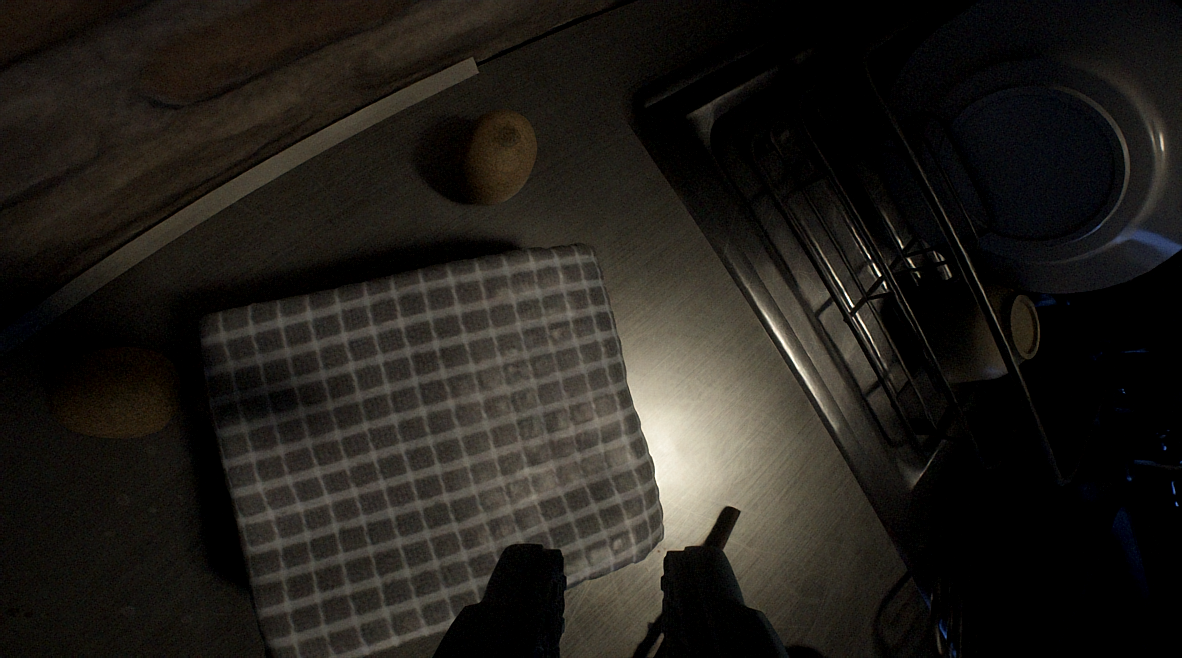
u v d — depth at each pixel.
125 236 0.197
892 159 0.342
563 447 0.195
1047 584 0.496
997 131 0.260
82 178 0.148
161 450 0.193
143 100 0.140
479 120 0.226
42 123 0.114
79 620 0.167
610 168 0.295
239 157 0.206
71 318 0.183
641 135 0.303
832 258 0.360
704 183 0.316
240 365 0.162
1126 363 0.574
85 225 0.165
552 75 0.288
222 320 0.161
